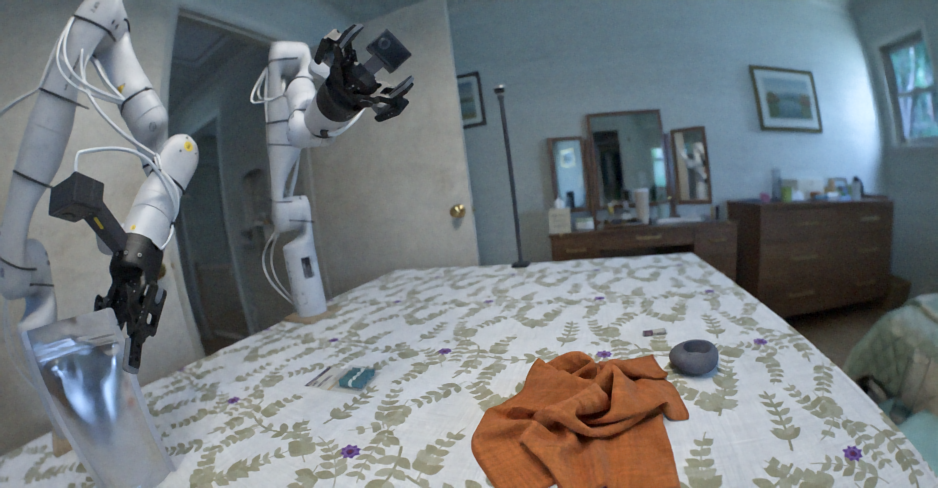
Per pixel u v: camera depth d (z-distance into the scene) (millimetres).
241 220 2123
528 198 2152
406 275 1279
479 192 2245
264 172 1941
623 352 466
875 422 126
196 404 392
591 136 1872
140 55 584
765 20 1315
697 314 532
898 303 916
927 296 267
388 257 1635
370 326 742
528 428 305
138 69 285
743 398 277
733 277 1433
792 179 1384
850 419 155
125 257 245
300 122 532
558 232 1701
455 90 1388
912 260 879
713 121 1661
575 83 1905
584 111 1928
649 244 1574
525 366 482
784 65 1352
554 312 689
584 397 301
